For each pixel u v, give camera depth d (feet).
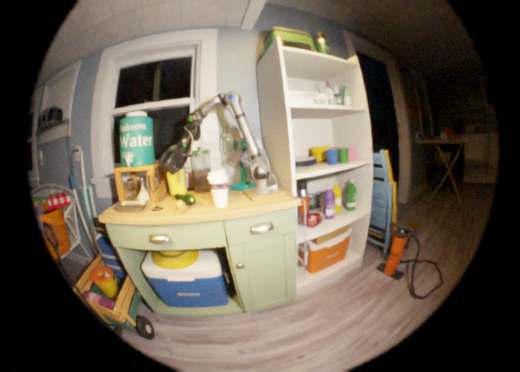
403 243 2.310
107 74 2.594
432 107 7.537
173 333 1.324
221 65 3.479
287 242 2.255
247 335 1.630
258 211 2.061
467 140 2.808
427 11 2.013
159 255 2.080
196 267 2.098
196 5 2.519
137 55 2.961
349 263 3.021
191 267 2.081
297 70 3.423
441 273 1.268
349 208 3.360
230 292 2.610
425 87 7.137
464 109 4.885
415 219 4.252
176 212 1.907
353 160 3.243
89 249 2.214
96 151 2.528
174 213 1.869
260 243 2.136
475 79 3.189
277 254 2.235
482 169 2.918
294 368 0.711
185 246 1.837
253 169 2.479
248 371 0.686
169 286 1.882
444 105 7.173
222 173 2.596
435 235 2.750
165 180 2.961
